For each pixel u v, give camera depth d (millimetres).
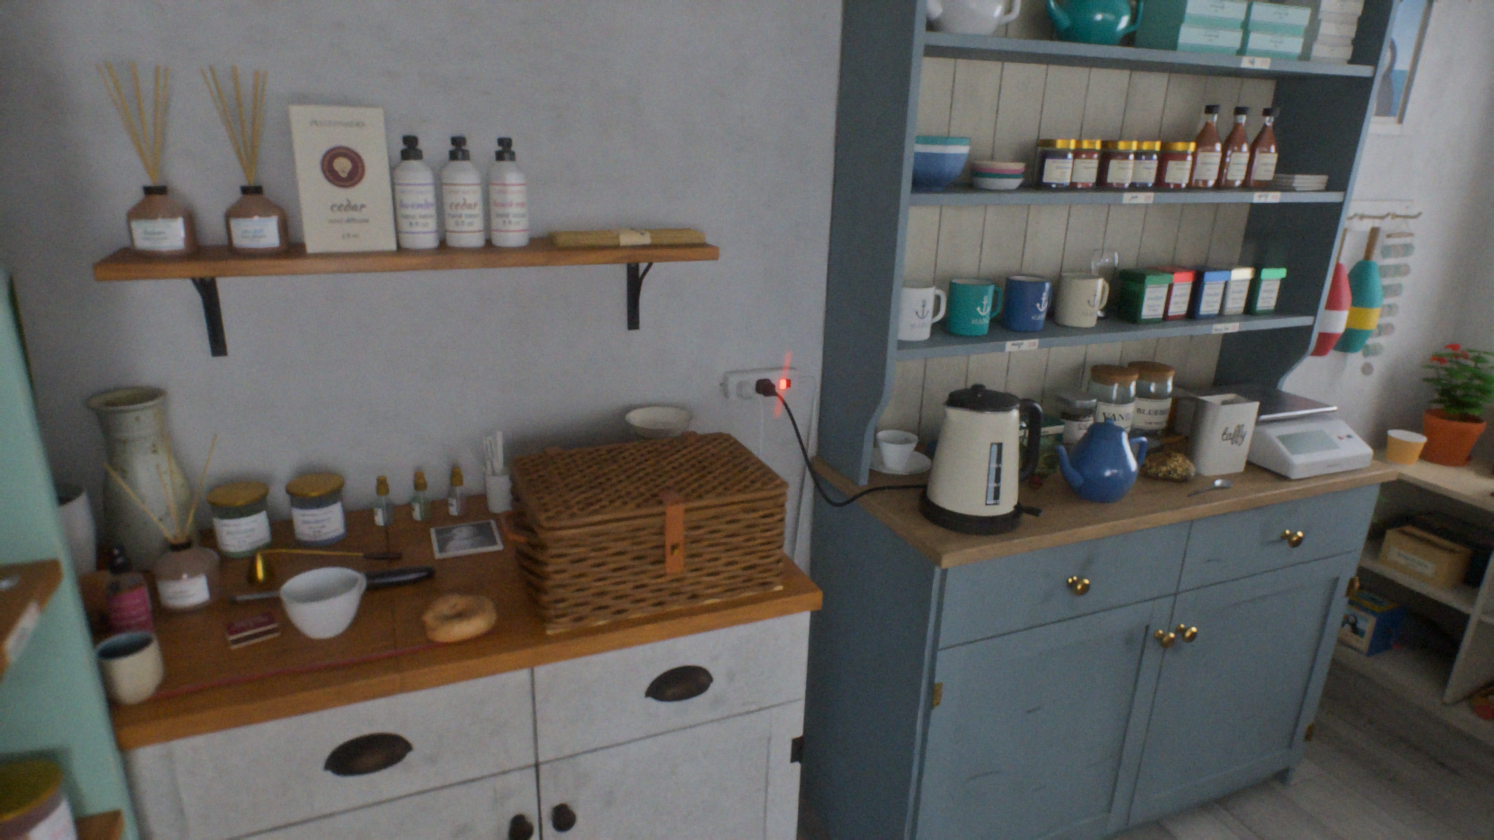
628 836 1303
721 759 1327
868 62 1494
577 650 1141
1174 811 2033
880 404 1575
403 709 1089
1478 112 2328
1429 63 2196
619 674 1198
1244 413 1753
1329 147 1888
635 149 1497
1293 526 1788
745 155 1576
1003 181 1564
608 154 1482
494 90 1383
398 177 1274
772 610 1246
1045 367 1975
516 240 1357
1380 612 2548
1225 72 1789
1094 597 1613
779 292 1687
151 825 1029
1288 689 1988
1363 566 2543
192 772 1010
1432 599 2693
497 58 1371
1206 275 1836
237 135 1269
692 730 1278
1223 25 1648
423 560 1325
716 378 1691
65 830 848
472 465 1556
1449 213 2412
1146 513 1589
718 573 1301
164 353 1318
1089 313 1750
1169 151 1922
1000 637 1548
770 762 1357
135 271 1129
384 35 1302
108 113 1204
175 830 1042
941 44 1394
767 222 1633
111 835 899
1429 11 2116
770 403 1756
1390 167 2259
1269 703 1975
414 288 1427
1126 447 1606
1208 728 1909
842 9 1563
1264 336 2069
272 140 1288
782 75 1557
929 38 1382
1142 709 1779
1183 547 1670
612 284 1554
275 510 1450
